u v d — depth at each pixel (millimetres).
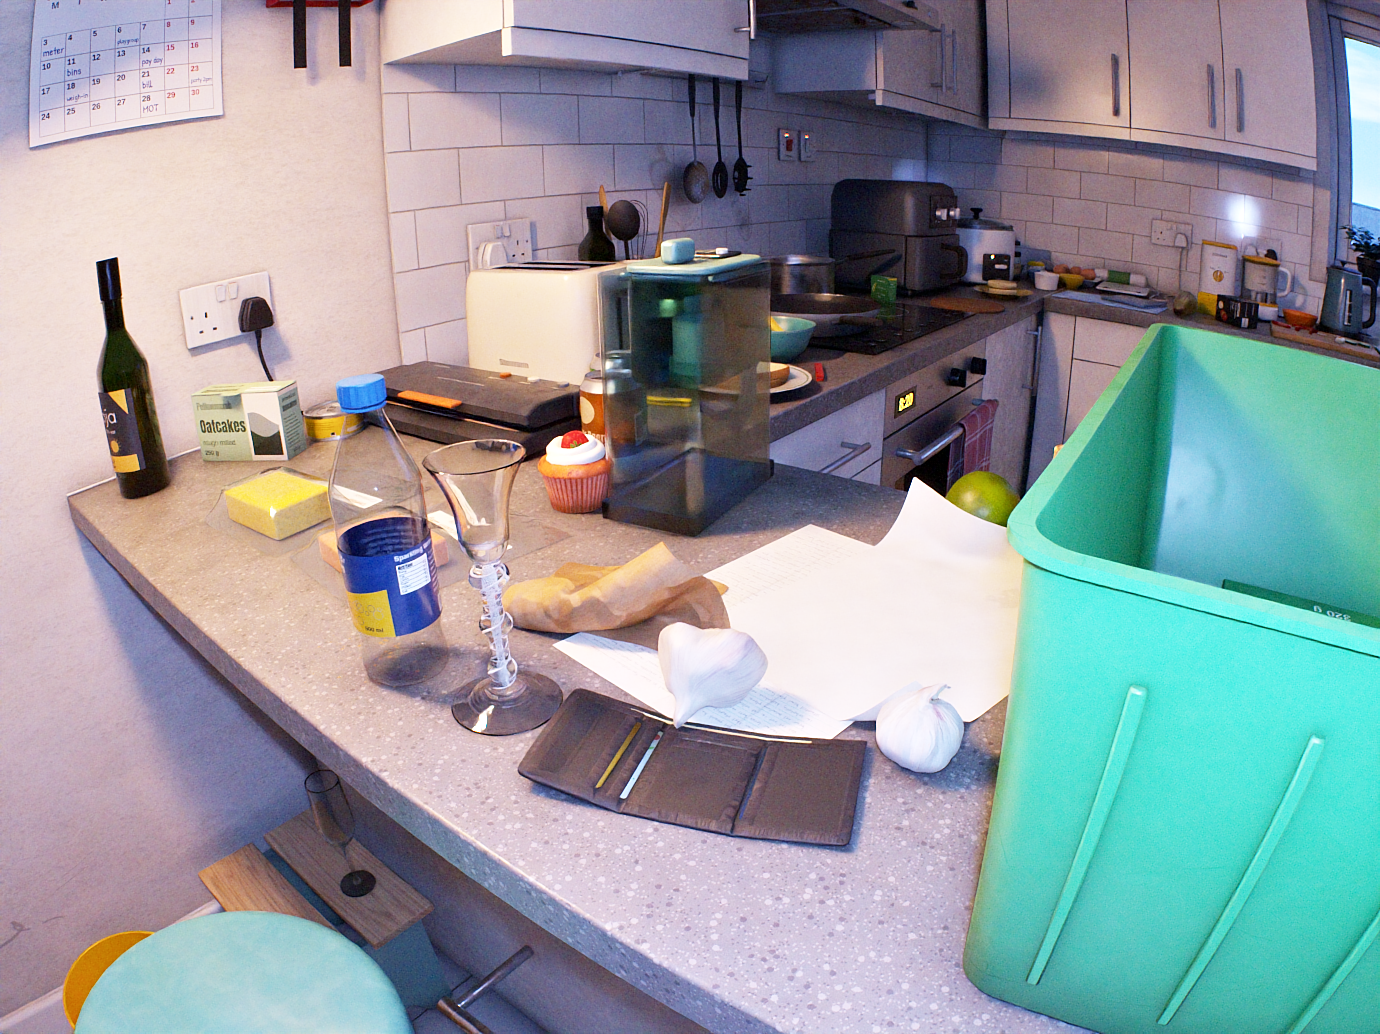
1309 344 1784
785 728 505
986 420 1808
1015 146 2646
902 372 1461
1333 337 1840
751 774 465
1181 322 1994
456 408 1042
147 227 944
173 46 878
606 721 501
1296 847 201
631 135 1644
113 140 861
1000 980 300
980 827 413
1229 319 1968
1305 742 191
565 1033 1141
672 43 1226
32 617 913
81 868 1001
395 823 1222
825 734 498
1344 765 184
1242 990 227
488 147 1369
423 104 1239
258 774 1272
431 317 1370
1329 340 1784
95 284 903
